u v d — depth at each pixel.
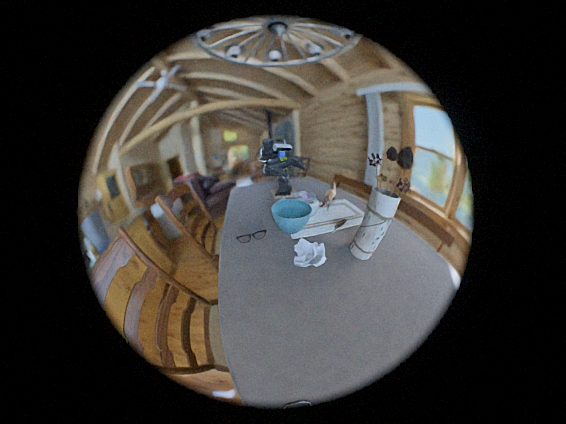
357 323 0.141
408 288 0.137
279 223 0.446
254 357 0.102
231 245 0.464
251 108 2.857
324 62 0.439
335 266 0.330
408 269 0.196
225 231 0.547
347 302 0.208
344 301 0.214
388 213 0.212
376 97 0.419
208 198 1.761
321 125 1.611
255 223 0.609
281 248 0.439
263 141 0.437
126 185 1.180
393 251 0.302
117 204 0.904
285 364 0.084
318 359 0.084
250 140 6.771
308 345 0.127
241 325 0.184
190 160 4.059
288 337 0.155
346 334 0.125
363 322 0.135
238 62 0.313
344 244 0.412
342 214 0.610
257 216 0.673
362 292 0.218
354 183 1.097
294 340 0.145
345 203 0.734
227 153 6.701
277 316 0.211
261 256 0.408
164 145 2.691
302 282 0.300
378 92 0.383
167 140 2.654
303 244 0.366
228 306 0.229
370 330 0.104
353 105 0.842
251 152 7.253
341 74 0.543
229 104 1.515
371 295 0.197
